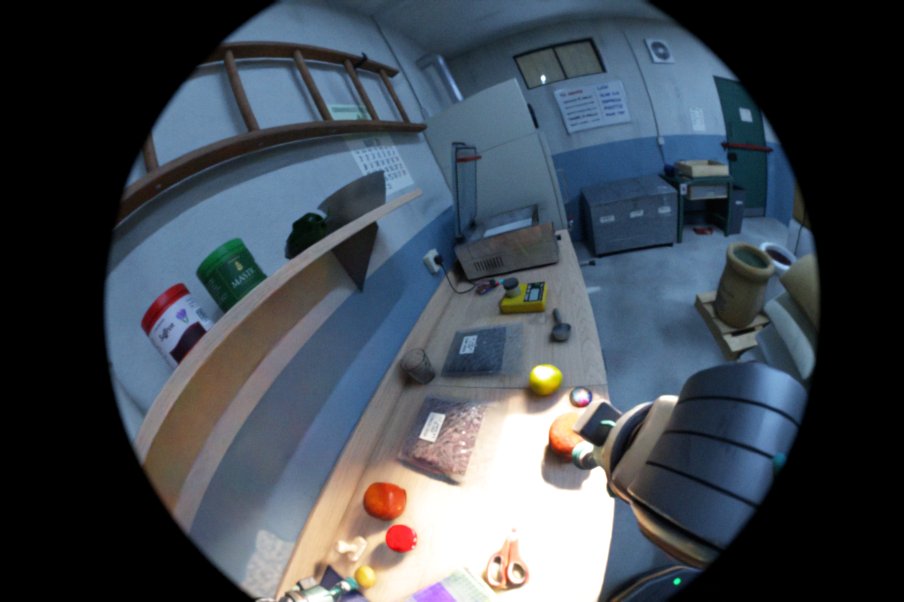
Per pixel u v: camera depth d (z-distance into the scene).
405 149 0.875
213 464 0.182
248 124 0.246
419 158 0.977
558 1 0.601
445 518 0.325
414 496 0.383
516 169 1.055
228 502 0.170
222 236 0.274
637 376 1.109
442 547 0.274
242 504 0.194
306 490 0.335
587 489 0.278
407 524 0.330
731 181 1.032
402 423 0.566
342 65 0.501
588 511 0.246
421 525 0.323
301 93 0.386
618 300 1.651
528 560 0.214
